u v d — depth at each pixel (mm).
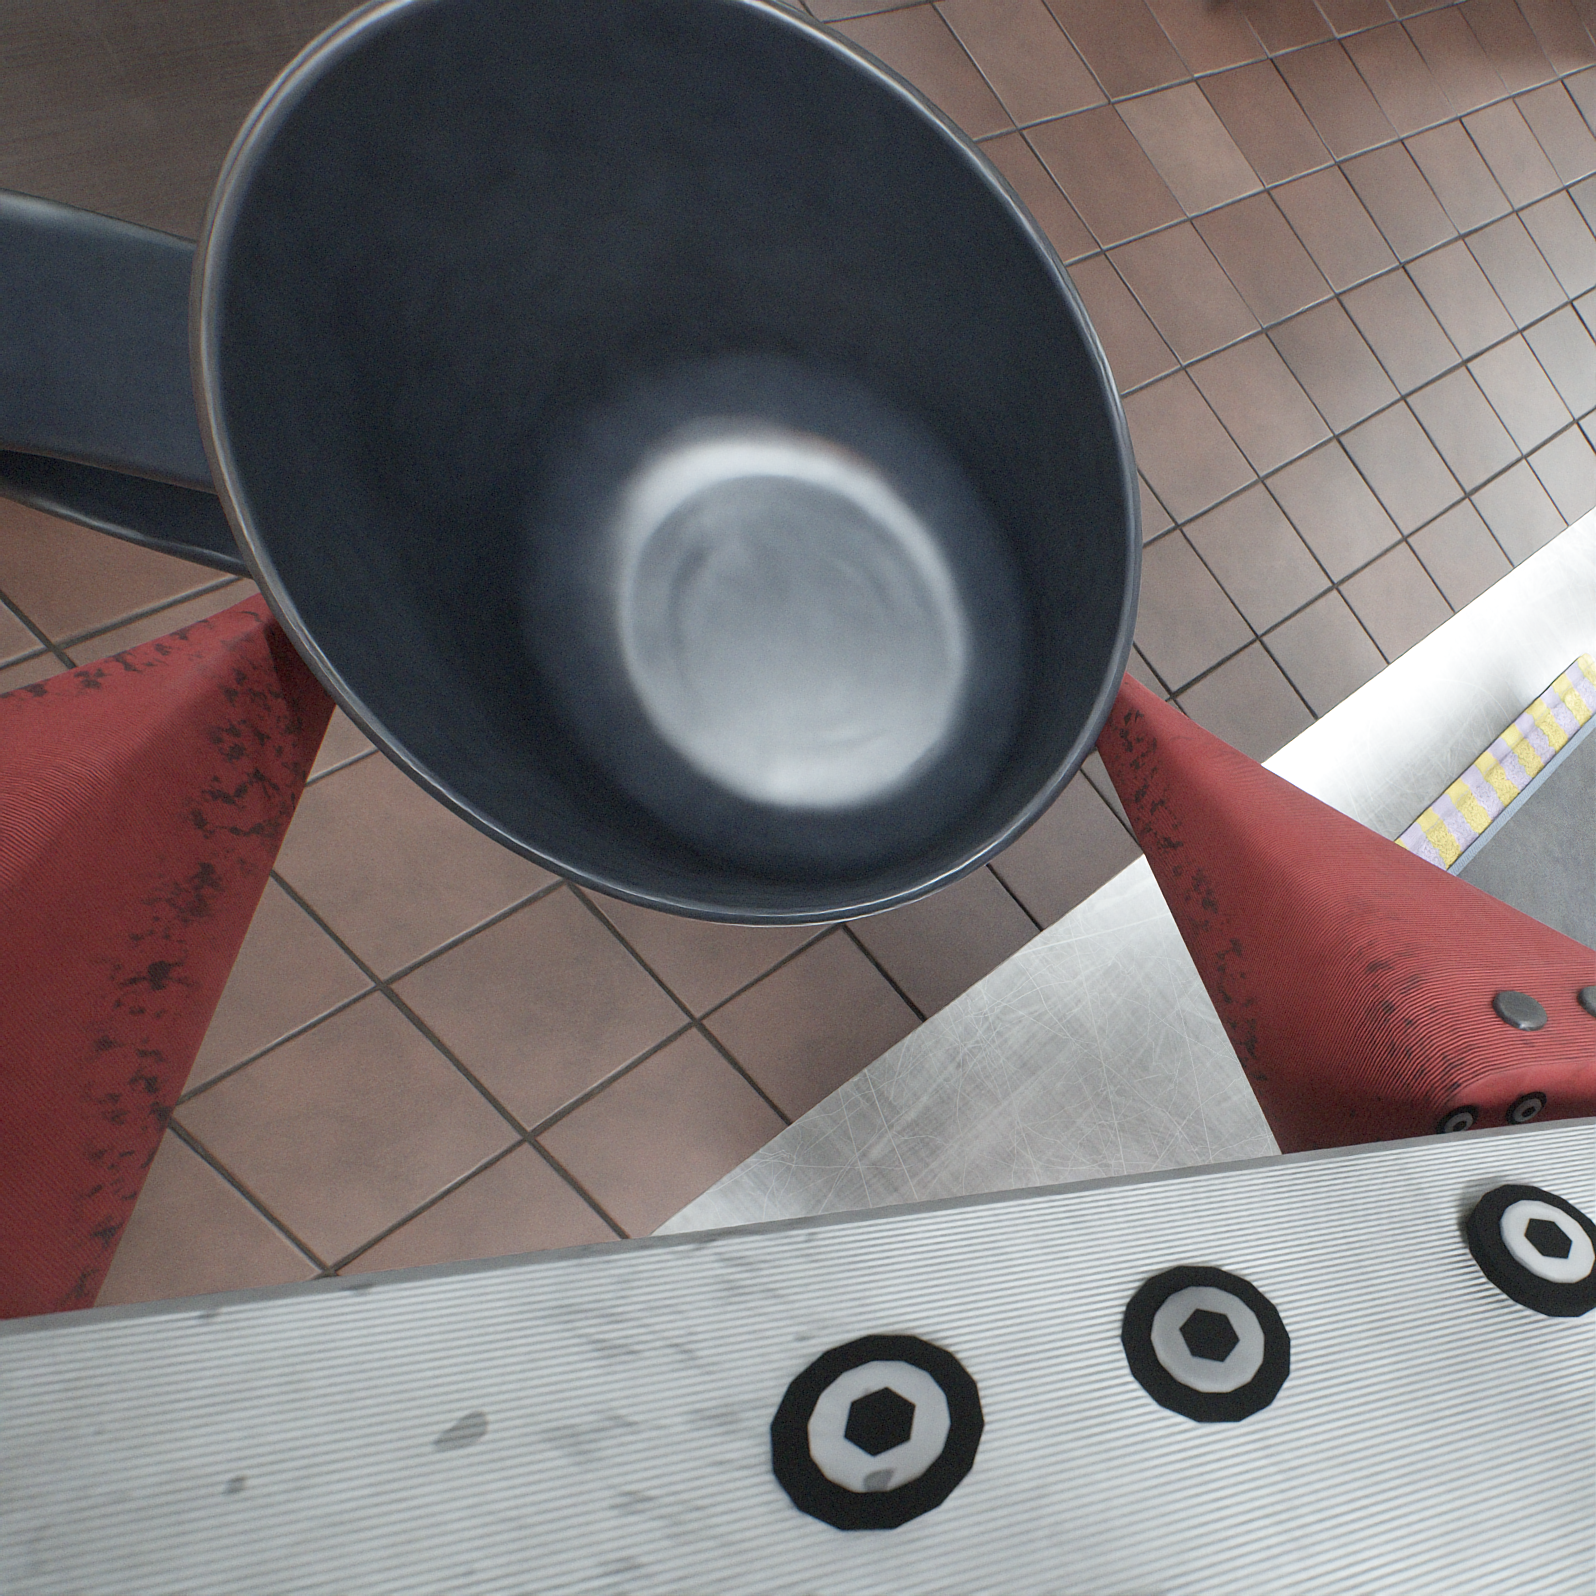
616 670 154
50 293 84
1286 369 1560
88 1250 61
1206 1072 353
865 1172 297
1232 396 1504
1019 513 146
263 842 86
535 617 144
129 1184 65
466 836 985
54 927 60
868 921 1145
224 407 85
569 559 147
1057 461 125
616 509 149
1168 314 1472
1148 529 1398
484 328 114
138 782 70
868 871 156
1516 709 450
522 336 119
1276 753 387
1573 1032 75
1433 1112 71
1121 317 1434
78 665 877
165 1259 843
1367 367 1639
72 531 888
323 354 96
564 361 128
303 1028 910
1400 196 1738
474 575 128
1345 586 1545
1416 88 1801
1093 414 110
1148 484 1415
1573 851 444
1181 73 1555
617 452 145
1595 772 458
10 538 869
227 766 81
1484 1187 56
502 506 133
